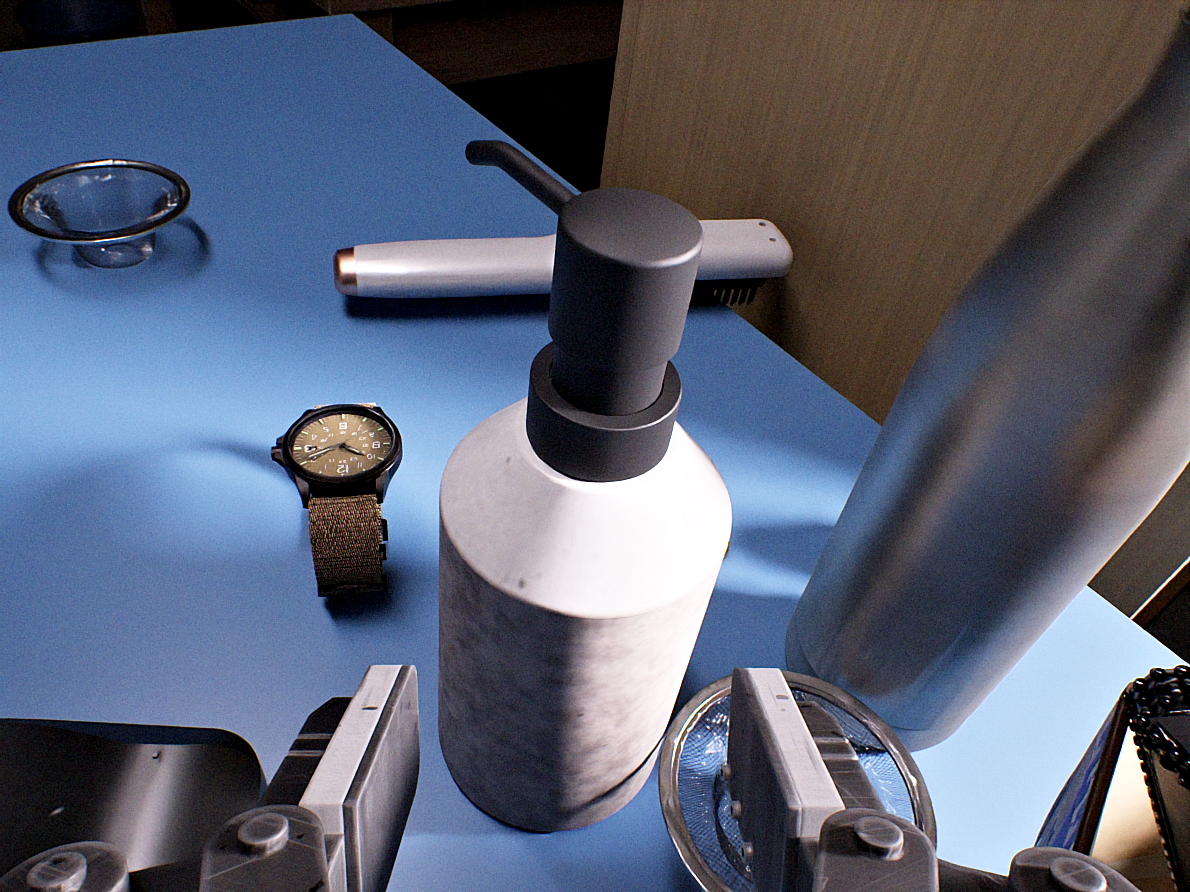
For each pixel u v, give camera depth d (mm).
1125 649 348
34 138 533
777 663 324
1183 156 165
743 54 481
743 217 527
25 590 310
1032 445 199
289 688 295
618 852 268
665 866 267
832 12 428
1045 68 358
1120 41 333
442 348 434
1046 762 308
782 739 114
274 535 340
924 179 421
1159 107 168
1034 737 314
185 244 472
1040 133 369
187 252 467
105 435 367
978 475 211
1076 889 84
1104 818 222
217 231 485
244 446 371
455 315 455
